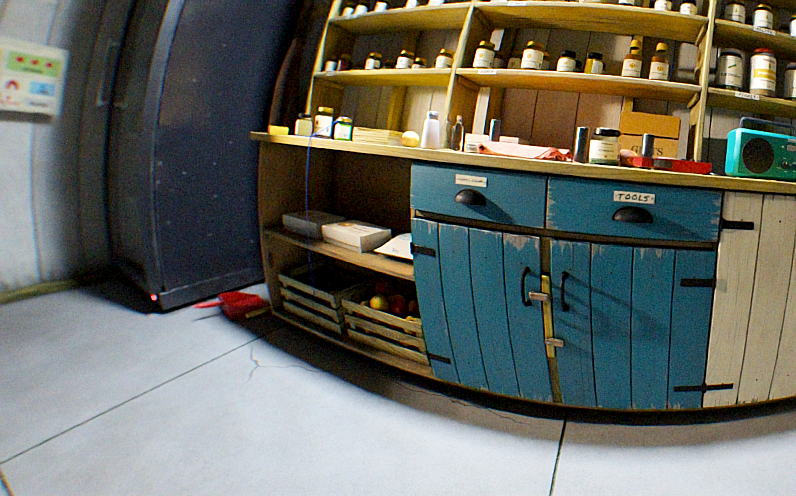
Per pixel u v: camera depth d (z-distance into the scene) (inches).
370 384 20.14
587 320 29.63
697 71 47.37
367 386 19.53
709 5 43.48
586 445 26.32
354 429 13.00
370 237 26.87
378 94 38.56
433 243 25.38
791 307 35.02
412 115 41.14
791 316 35.05
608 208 30.17
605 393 29.84
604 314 30.08
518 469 19.51
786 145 40.08
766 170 39.05
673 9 52.82
